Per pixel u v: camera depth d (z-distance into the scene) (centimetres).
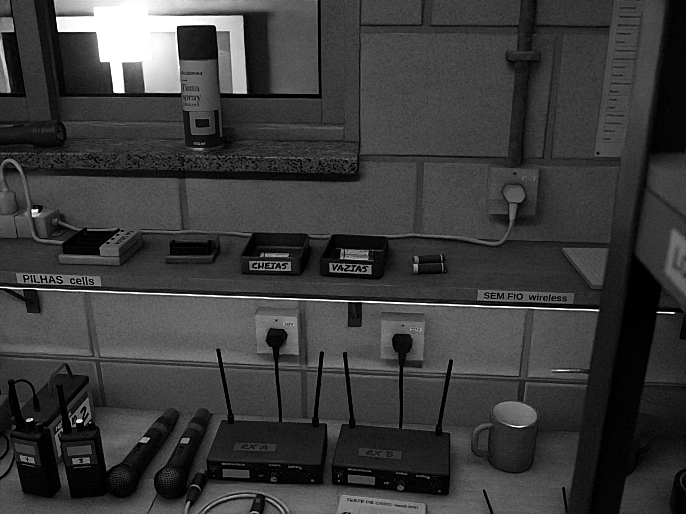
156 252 105.3
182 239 102.6
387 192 110.5
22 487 106.5
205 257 100.3
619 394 42.9
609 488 45.6
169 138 122.0
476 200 109.5
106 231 106.9
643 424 121.5
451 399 123.4
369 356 121.7
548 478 110.7
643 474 111.4
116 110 125.0
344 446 111.9
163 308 122.1
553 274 96.7
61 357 128.6
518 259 102.3
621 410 43.3
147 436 115.6
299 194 112.0
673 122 36.6
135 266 99.8
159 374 127.3
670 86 36.0
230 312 121.2
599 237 109.9
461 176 108.4
